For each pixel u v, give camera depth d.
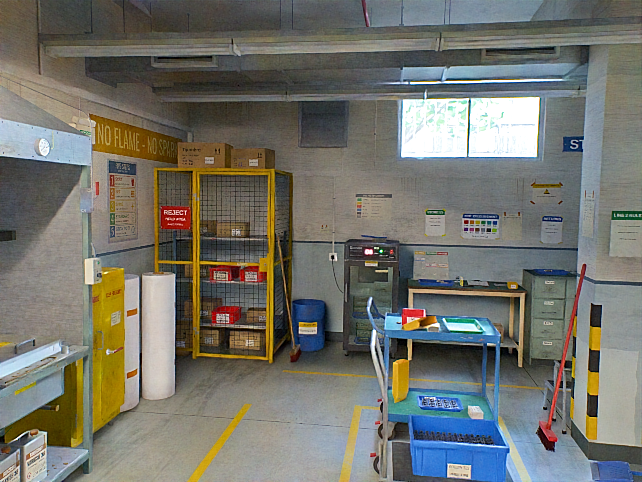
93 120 4.482
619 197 3.484
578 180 5.895
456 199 6.091
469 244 6.102
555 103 5.879
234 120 6.404
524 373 5.358
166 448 3.652
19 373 2.762
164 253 5.900
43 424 3.485
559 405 4.546
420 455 2.948
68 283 3.289
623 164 3.469
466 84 4.677
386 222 6.220
